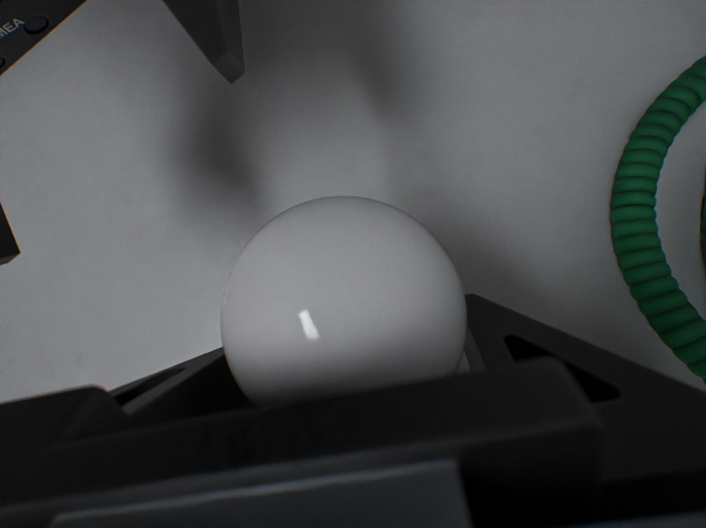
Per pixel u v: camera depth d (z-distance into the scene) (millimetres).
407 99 191
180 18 62
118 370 185
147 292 190
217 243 190
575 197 174
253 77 204
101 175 204
